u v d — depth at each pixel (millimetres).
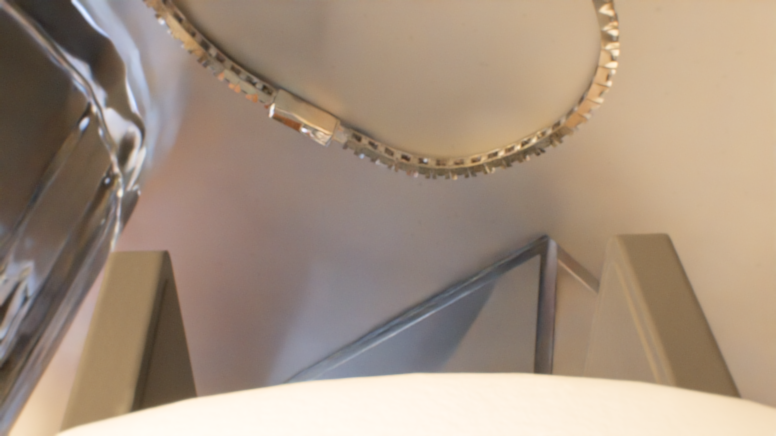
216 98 150
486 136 146
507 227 159
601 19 127
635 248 70
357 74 143
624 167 146
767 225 149
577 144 145
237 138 155
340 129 149
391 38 137
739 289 160
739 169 143
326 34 139
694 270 158
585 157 146
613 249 72
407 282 172
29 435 231
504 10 131
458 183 154
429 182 155
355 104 146
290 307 182
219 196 165
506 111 143
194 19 141
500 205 156
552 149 146
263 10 138
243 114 151
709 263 157
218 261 176
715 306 163
